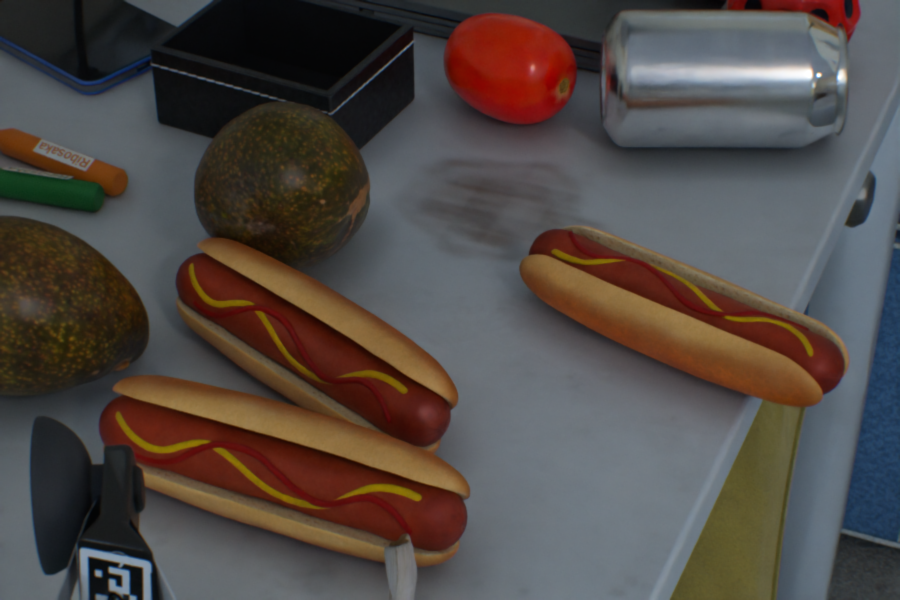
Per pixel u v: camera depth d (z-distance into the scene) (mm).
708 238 875
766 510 1021
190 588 697
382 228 882
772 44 894
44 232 757
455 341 814
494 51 925
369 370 744
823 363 757
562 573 703
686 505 732
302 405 767
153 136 948
